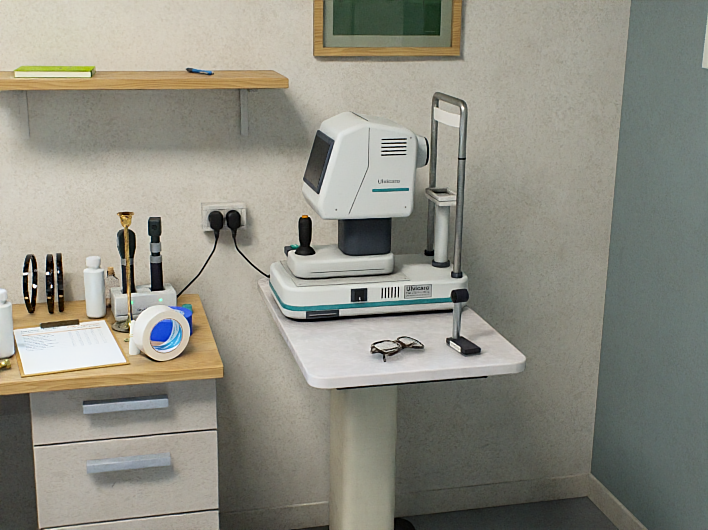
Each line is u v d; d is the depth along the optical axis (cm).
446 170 285.0
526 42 280.8
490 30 277.4
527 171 291.0
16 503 280.5
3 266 262.8
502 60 280.5
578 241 300.9
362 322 242.0
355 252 247.1
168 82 240.0
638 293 288.7
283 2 262.1
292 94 268.9
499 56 279.9
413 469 307.8
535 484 318.4
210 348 235.1
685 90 261.0
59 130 257.2
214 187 270.5
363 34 268.9
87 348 232.5
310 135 273.0
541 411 313.3
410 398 301.2
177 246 272.3
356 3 266.4
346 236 246.9
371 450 259.6
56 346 233.5
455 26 272.7
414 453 306.5
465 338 227.6
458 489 312.1
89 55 254.2
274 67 266.0
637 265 288.5
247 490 296.3
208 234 273.5
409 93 276.6
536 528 305.0
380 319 244.3
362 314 243.9
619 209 296.7
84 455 227.3
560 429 316.7
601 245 303.1
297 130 271.8
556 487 320.6
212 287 277.6
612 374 306.0
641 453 291.9
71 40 252.3
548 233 297.8
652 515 287.9
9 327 225.6
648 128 279.1
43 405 222.0
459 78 278.8
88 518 231.5
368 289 242.3
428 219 266.1
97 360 225.4
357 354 221.4
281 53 265.4
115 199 265.1
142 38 256.2
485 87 281.3
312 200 242.4
